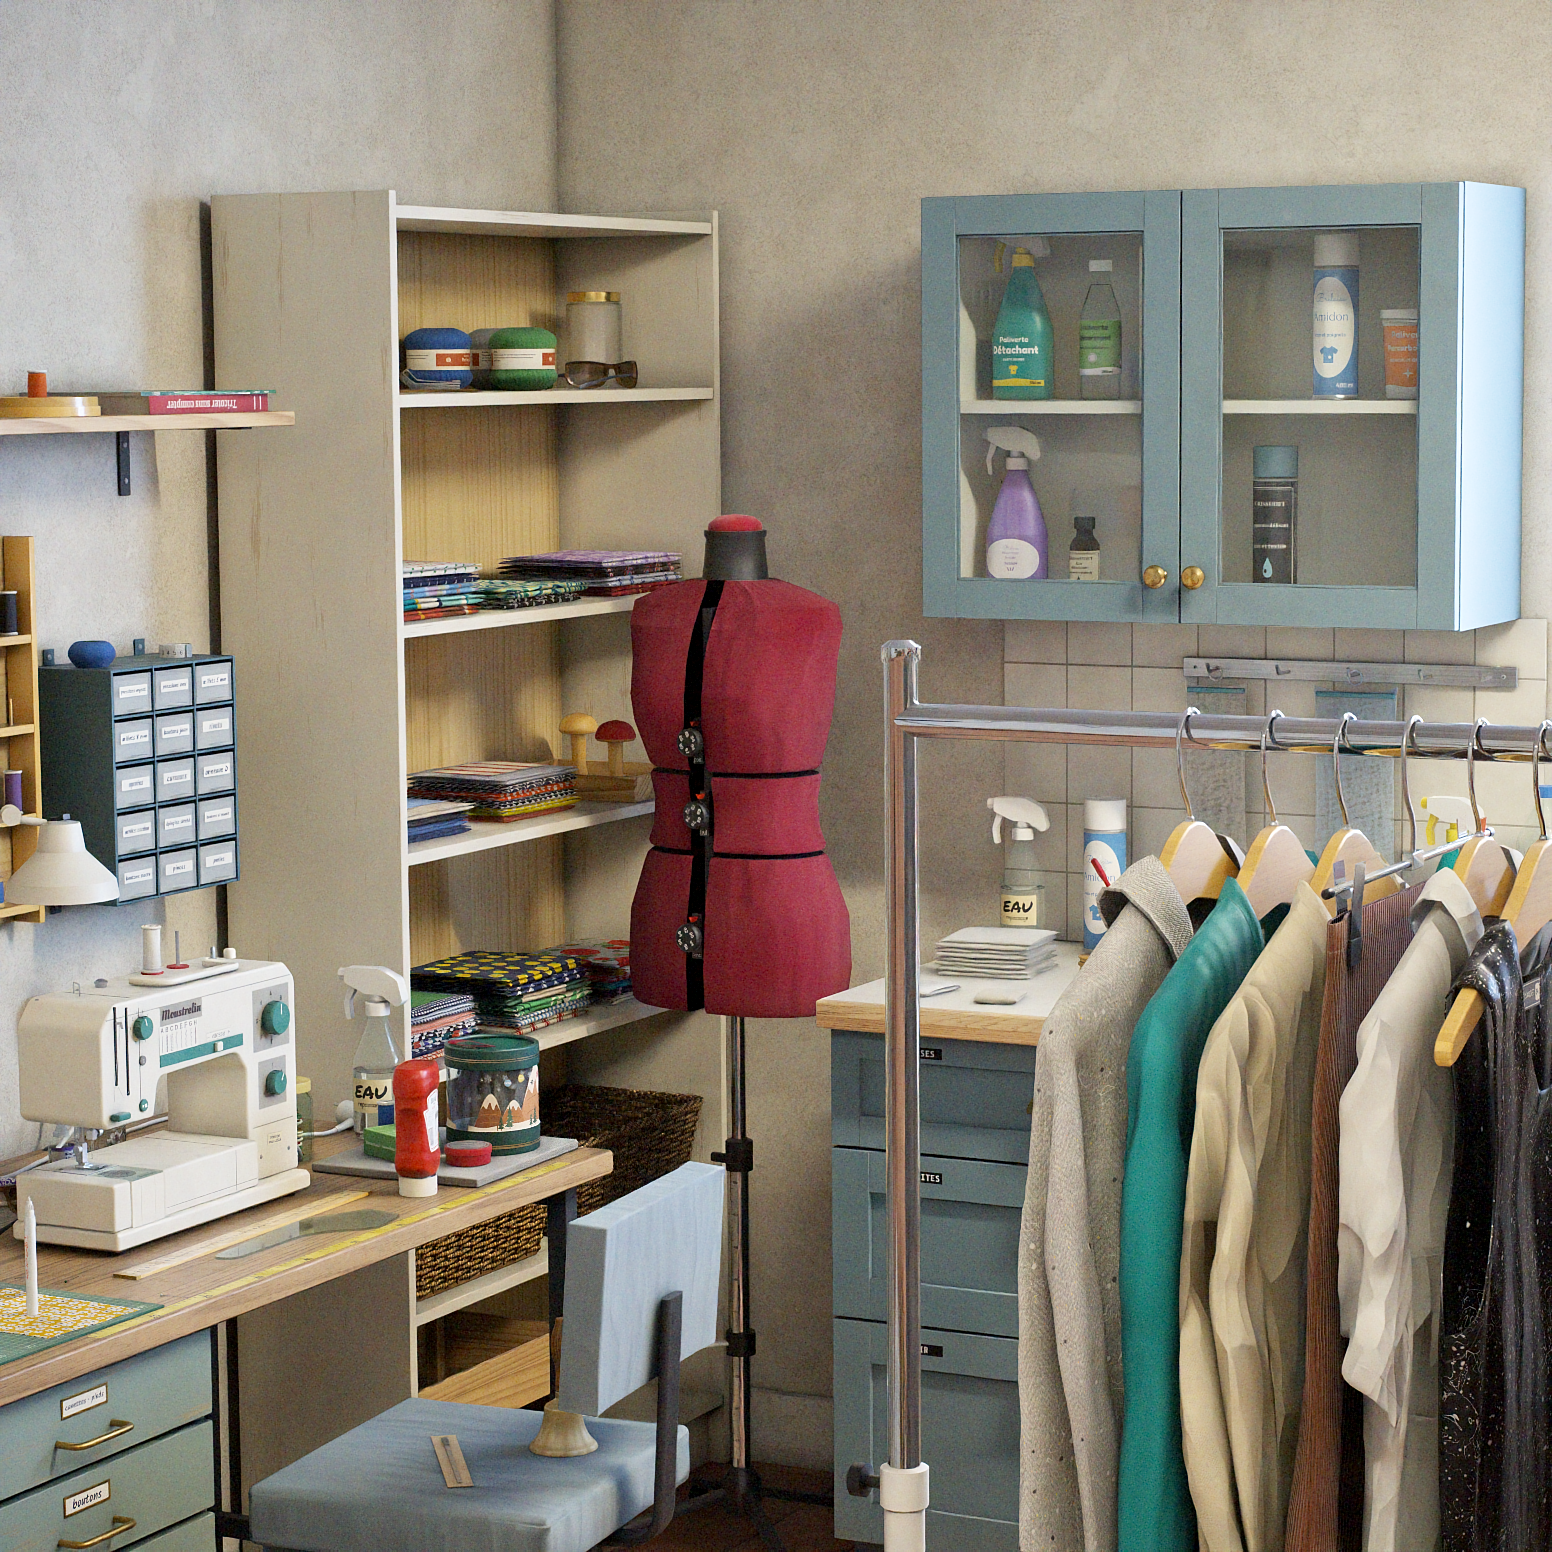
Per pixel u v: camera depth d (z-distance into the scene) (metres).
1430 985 2.427
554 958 5.883
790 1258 6.245
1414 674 5.638
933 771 6.037
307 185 5.617
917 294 5.967
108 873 4.678
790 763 5.611
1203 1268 2.420
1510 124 5.505
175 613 5.376
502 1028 5.719
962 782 6.015
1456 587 5.298
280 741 5.409
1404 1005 2.395
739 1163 5.767
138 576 5.297
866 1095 5.458
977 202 5.569
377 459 5.286
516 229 5.768
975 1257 5.403
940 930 6.059
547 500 6.207
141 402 4.933
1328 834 5.734
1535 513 5.545
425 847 5.421
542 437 6.185
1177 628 5.813
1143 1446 2.456
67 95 5.114
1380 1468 2.419
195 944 5.452
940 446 5.635
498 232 5.896
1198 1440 2.415
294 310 5.325
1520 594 5.564
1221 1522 2.423
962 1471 5.447
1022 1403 2.490
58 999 4.534
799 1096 6.207
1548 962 2.593
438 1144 4.844
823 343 6.051
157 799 5.134
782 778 5.615
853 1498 5.524
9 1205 4.710
